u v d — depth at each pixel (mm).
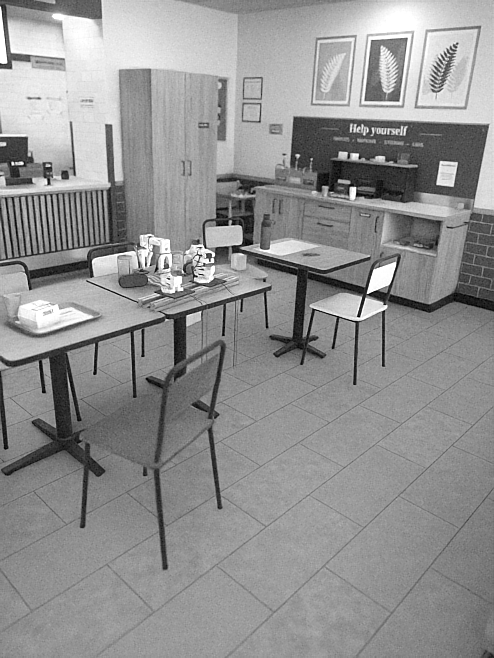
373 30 5225
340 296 3838
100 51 5274
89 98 5584
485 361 3993
